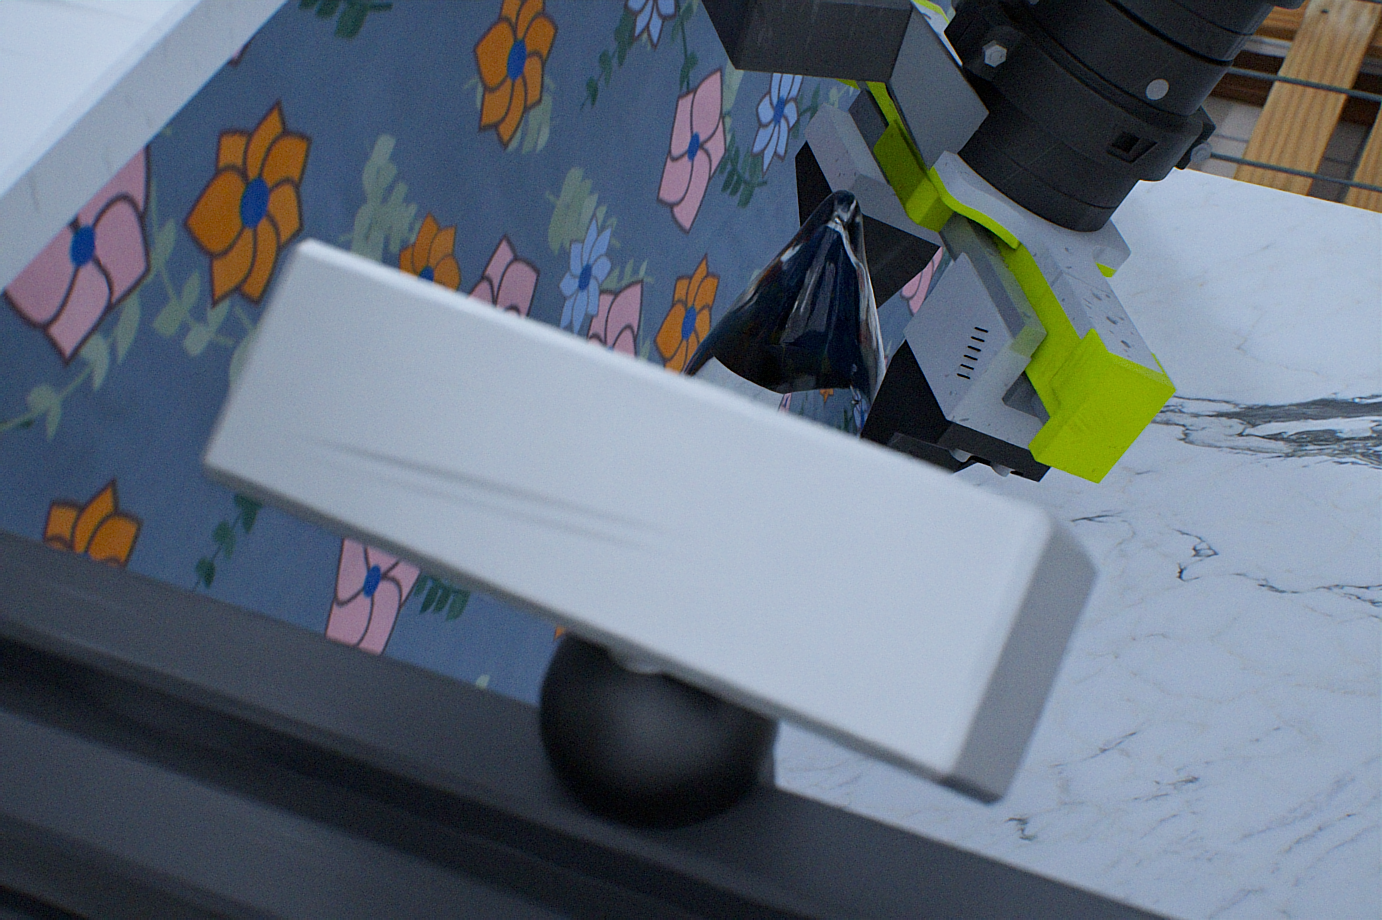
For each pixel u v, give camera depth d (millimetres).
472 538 257
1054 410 620
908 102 640
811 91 1040
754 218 1017
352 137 706
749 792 284
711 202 969
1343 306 1257
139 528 658
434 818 295
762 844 280
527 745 292
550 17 800
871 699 239
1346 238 1294
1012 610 237
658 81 892
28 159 353
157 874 282
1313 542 1145
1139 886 1017
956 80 640
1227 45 636
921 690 237
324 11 674
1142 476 1181
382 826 296
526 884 289
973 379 633
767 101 996
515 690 919
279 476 267
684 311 974
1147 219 1314
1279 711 1077
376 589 794
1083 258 650
